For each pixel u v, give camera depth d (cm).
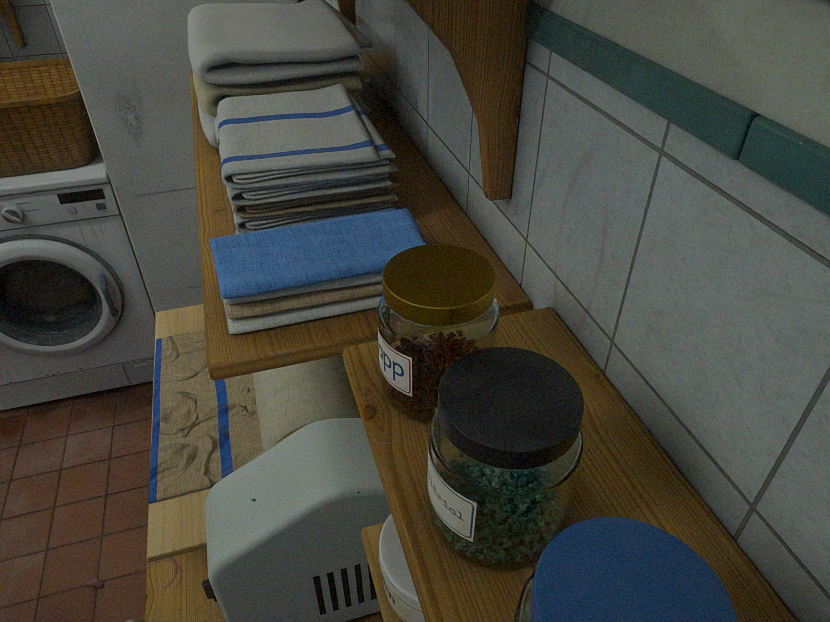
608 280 45.2
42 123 172.6
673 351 39.4
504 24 48.7
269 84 82.0
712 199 33.6
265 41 85.2
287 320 55.2
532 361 34.0
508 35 49.3
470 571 35.2
